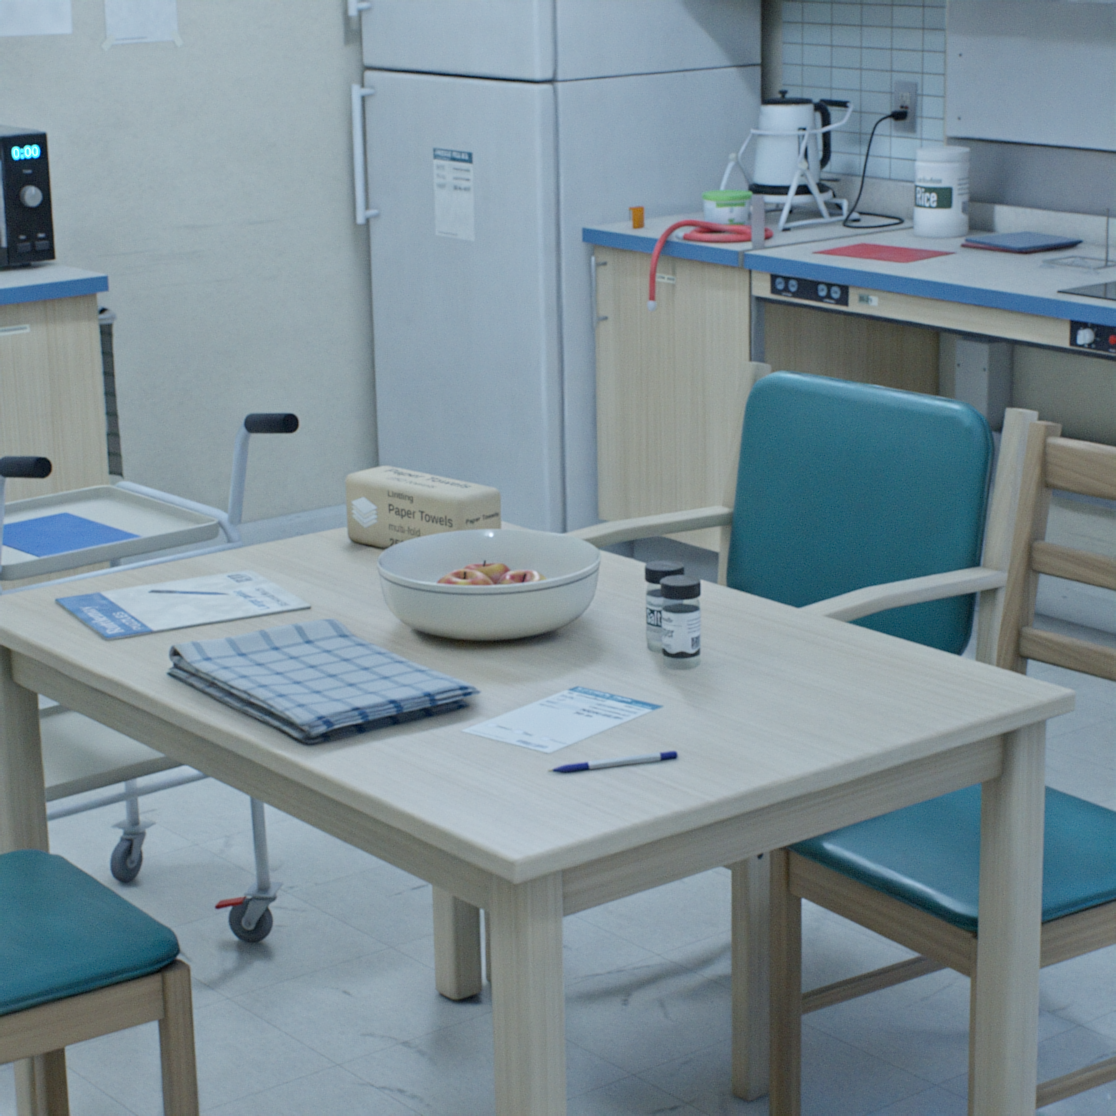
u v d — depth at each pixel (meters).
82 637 3.305
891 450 3.972
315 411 6.702
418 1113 3.691
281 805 2.954
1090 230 5.703
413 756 2.840
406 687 2.980
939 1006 3.999
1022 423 3.831
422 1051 3.883
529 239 6.122
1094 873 3.291
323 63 6.519
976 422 3.861
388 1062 3.849
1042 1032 3.904
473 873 2.671
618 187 6.202
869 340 6.017
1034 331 5.113
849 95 6.251
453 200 6.329
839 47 6.250
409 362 6.599
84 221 6.195
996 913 3.074
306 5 6.457
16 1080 3.626
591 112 6.110
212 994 4.094
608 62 6.113
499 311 6.263
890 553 3.979
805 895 3.472
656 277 5.995
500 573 3.332
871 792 2.894
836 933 4.277
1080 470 3.566
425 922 4.355
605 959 4.194
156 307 6.359
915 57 6.063
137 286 6.316
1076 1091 3.329
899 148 6.153
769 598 4.174
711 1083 3.763
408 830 2.678
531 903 2.589
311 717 2.884
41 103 6.069
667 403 6.044
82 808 4.017
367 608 3.408
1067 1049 3.847
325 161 6.577
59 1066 3.526
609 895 2.679
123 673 3.154
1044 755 3.036
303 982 4.131
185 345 6.429
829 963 4.162
